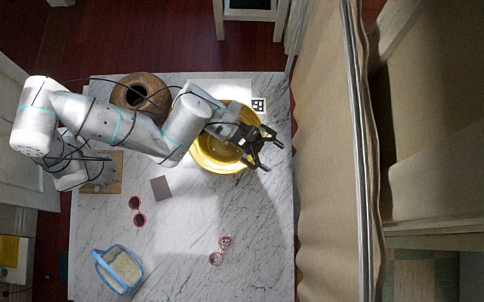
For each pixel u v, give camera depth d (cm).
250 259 146.9
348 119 75.4
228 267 146.2
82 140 157.8
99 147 157.1
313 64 111.3
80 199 151.9
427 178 46.8
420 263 219.3
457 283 216.0
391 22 58.8
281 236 149.0
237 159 153.0
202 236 148.9
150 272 145.5
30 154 80.8
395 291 215.6
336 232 87.7
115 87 141.3
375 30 68.4
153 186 150.8
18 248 176.1
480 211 36.0
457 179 39.5
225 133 106.3
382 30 64.9
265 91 162.9
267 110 160.9
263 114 160.5
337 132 84.3
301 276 217.9
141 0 261.2
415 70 53.6
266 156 156.4
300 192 149.3
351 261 76.3
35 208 194.0
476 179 35.7
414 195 51.2
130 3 260.7
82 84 245.9
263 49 251.6
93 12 259.3
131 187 153.2
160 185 150.9
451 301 213.4
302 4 111.3
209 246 148.0
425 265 219.0
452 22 41.9
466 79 39.3
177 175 154.5
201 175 154.5
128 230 149.2
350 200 75.5
